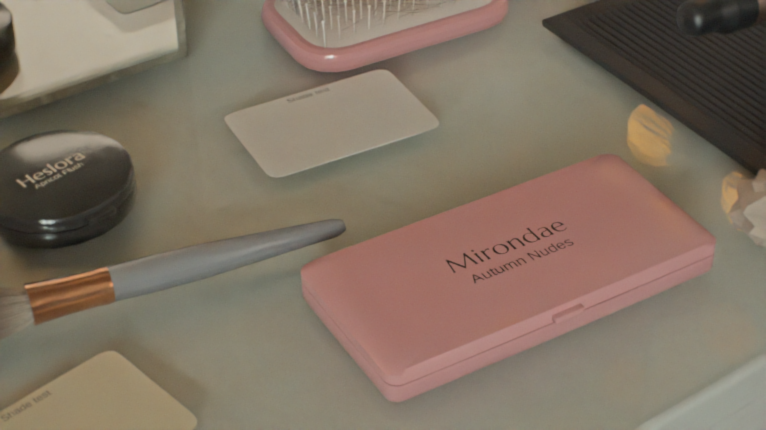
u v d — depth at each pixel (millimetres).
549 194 667
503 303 610
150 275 634
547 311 607
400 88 765
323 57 772
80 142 704
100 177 682
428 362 586
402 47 786
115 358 610
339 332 612
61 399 592
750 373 614
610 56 781
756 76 768
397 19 789
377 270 627
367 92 763
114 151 698
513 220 653
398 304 610
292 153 722
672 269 634
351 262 632
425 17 795
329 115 747
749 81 765
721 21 726
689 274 642
